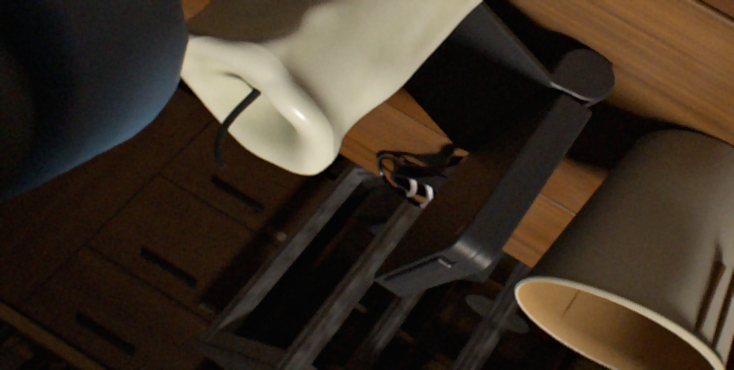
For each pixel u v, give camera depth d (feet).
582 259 0.860
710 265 0.850
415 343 7.544
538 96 0.957
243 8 0.566
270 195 7.714
